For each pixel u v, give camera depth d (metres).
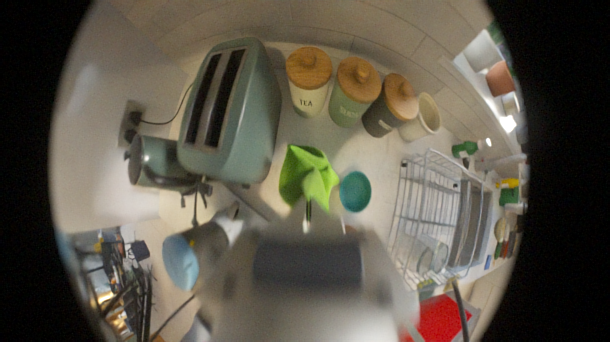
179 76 0.413
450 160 0.172
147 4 0.105
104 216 0.155
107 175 0.176
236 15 0.212
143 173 0.195
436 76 0.167
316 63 0.223
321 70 0.220
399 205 0.297
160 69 0.311
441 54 0.118
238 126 0.176
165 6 0.137
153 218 0.386
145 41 0.203
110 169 0.187
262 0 0.177
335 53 0.273
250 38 0.193
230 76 0.212
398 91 0.194
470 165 0.238
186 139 0.193
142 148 0.189
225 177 0.187
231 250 0.056
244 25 0.240
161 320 1.352
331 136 0.344
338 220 0.080
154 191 0.393
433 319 0.381
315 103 0.283
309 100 0.269
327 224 0.078
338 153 0.338
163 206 0.413
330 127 0.347
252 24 0.237
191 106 0.194
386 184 0.310
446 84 0.161
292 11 0.196
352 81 0.210
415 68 0.193
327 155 0.341
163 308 1.362
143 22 0.145
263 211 0.351
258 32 0.260
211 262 0.172
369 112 0.282
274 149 0.354
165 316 1.341
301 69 0.226
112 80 0.139
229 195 0.350
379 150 0.321
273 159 0.360
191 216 0.384
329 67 0.219
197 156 0.182
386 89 0.200
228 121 0.178
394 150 0.316
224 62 0.193
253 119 0.206
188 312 1.275
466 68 0.098
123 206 0.240
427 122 0.244
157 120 0.365
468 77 0.098
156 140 0.238
